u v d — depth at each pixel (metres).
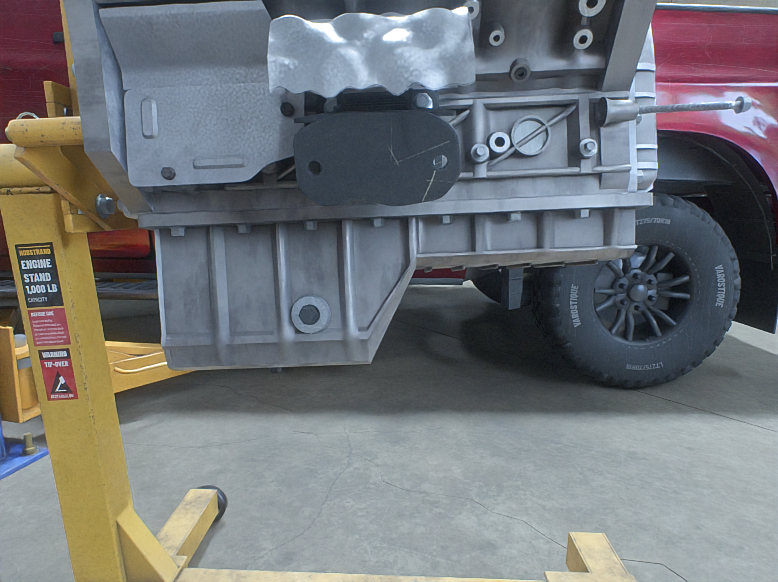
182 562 0.836
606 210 0.577
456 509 1.298
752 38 1.931
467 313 3.611
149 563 0.779
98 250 1.992
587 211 0.563
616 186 0.550
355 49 0.409
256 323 0.597
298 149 0.447
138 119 0.506
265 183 0.547
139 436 1.645
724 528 1.250
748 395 2.153
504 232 0.586
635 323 2.247
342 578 0.819
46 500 1.290
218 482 1.392
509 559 1.120
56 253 0.685
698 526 1.255
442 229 0.587
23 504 1.271
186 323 0.599
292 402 1.952
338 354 0.602
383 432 1.719
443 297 4.196
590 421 1.851
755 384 2.292
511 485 1.416
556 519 1.268
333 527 1.214
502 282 2.135
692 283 2.112
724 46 1.925
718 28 1.929
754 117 1.945
